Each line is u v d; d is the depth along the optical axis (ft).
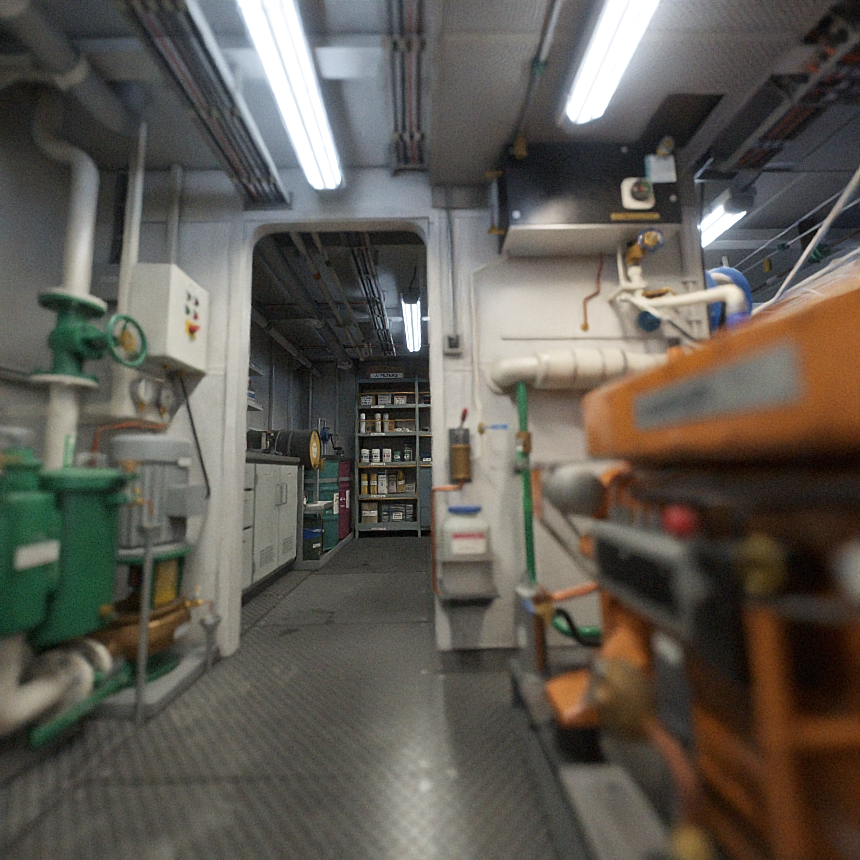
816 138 5.740
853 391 1.097
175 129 5.371
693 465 2.392
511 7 3.736
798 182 6.638
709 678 2.056
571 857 2.385
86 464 5.540
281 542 8.781
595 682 1.784
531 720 3.643
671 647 1.889
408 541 13.681
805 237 7.616
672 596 1.881
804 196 6.990
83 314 4.510
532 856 2.436
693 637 1.719
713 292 4.111
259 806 2.850
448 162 5.613
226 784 3.061
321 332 11.110
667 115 5.322
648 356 5.327
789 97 4.639
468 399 5.705
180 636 4.603
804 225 7.654
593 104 4.290
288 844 2.551
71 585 3.390
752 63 4.301
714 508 2.151
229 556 5.382
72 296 4.305
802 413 1.247
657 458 2.138
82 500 3.498
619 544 2.403
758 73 4.413
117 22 4.082
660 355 5.348
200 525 5.454
